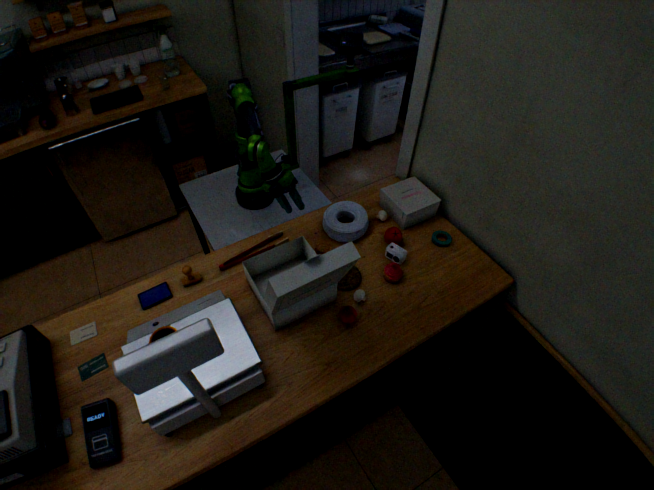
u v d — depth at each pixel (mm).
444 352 1449
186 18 2335
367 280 1203
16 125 1745
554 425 1281
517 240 1149
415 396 1843
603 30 684
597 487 1164
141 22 2030
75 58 2123
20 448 708
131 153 2155
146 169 2280
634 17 612
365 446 1685
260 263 1179
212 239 1455
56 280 2300
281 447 1121
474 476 1586
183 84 2155
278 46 2088
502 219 1171
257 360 911
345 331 1080
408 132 1388
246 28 2395
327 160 3166
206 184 1681
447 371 1853
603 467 1114
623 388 972
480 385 1630
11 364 814
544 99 881
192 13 2332
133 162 2200
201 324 627
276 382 978
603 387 1039
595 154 821
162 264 2399
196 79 2198
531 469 1503
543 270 1100
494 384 1531
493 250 1261
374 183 2962
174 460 842
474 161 1179
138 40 2263
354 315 1060
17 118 1817
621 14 633
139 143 2141
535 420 1369
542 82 866
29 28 1861
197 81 2179
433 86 1199
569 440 1231
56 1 1852
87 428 846
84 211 2270
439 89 1182
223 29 2516
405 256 1227
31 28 1772
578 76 780
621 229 832
